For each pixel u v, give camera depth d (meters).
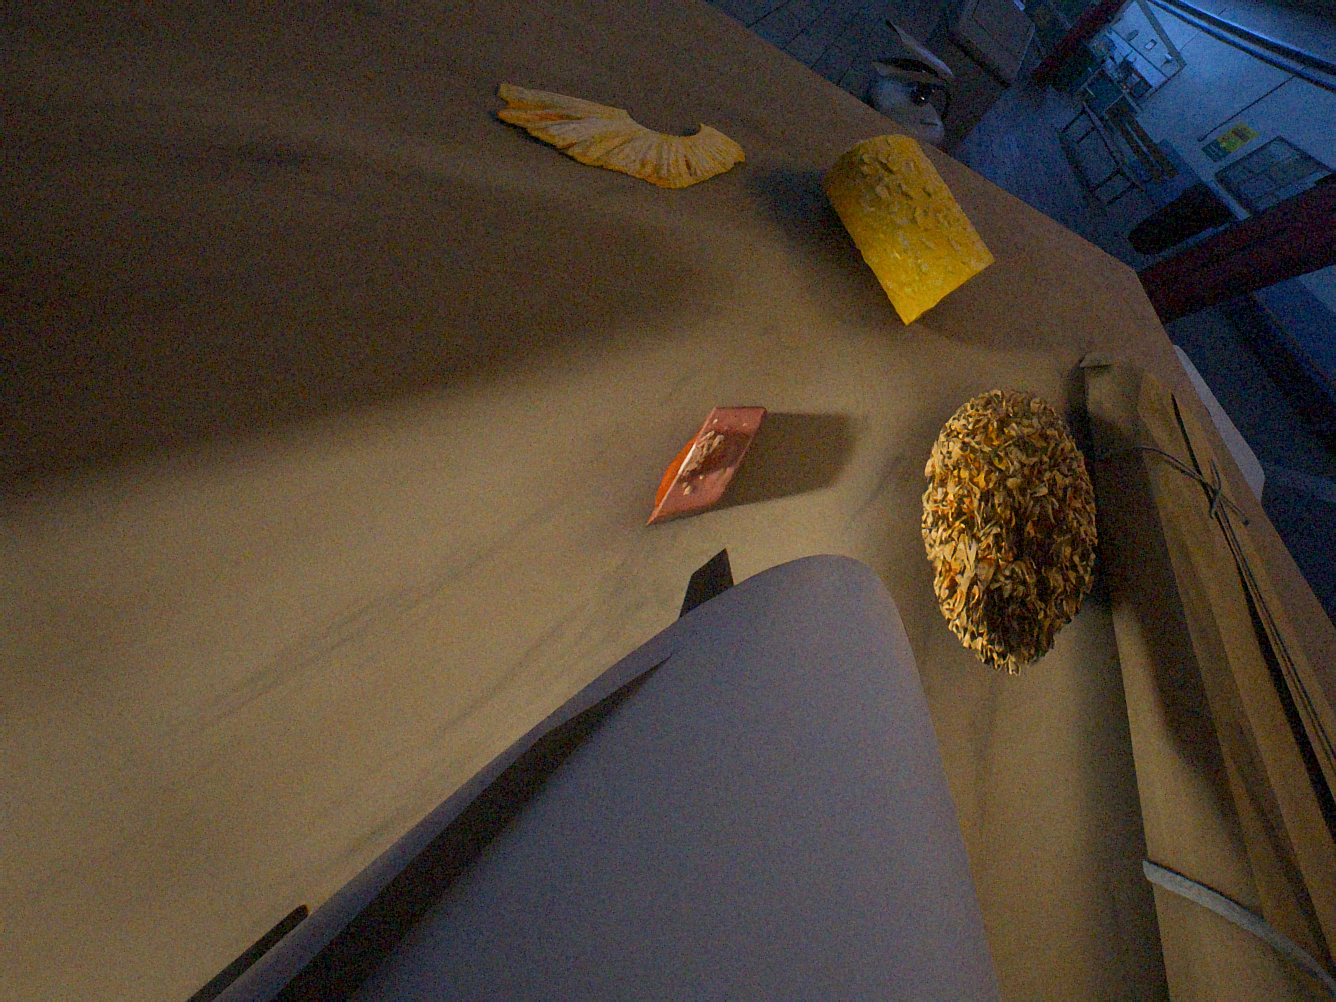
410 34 0.180
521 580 0.119
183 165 0.136
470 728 0.110
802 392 0.178
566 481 0.129
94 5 0.149
